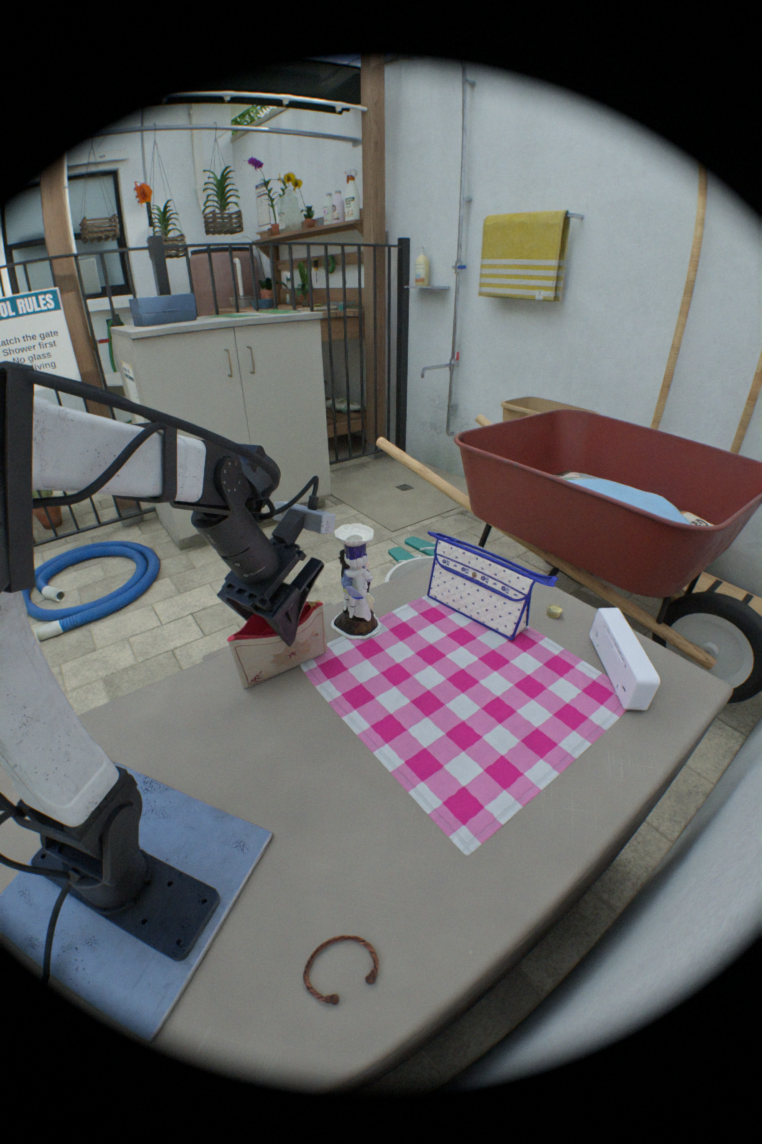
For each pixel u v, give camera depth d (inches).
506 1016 27.07
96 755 13.03
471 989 14.21
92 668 55.56
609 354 69.00
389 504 94.07
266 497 18.75
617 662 24.26
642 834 37.73
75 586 70.69
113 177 119.76
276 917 15.64
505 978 29.23
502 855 17.50
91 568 75.11
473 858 17.45
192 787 20.07
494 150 69.13
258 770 20.87
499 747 21.77
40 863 16.03
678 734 21.96
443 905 15.99
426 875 16.94
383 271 94.84
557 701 24.05
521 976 29.26
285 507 22.37
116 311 138.24
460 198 76.00
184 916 14.91
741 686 45.17
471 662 26.58
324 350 132.75
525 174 67.09
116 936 14.41
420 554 77.79
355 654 27.21
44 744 11.29
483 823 18.63
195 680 25.59
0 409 8.20
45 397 137.37
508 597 27.26
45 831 12.55
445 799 19.60
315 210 112.46
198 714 23.58
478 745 21.89
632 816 18.68
